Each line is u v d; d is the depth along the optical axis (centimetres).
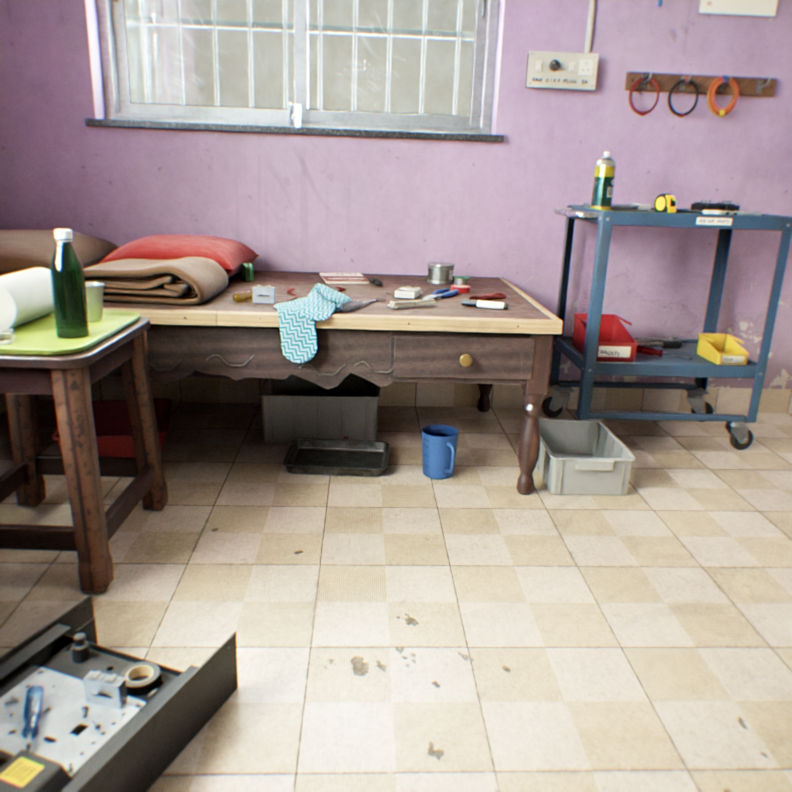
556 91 253.1
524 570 167.9
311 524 186.1
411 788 107.1
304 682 128.5
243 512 191.3
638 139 259.2
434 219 264.2
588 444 238.5
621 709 124.7
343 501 199.8
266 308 193.4
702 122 258.5
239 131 249.9
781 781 110.7
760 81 253.4
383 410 278.1
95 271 190.3
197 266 203.2
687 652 140.5
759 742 118.4
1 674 113.1
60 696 111.2
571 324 278.4
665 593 160.5
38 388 142.0
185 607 149.1
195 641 138.5
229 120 260.2
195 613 147.2
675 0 246.3
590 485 208.1
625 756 114.5
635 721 122.0
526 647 140.3
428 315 191.8
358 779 108.3
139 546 172.3
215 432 248.5
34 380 141.5
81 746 101.8
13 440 182.0
